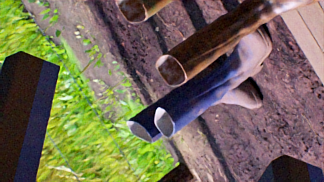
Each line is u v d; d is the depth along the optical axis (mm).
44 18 5020
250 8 2409
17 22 5568
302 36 2559
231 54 2957
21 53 162
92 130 5690
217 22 2414
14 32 5362
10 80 154
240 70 2957
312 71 2770
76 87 5347
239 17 2398
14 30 5624
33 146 141
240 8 2429
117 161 5510
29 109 149
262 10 2401
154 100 4249
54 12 4819
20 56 161
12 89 152
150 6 2333
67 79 5284
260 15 2406
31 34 5465
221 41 2385
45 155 7100
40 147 142
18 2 5337
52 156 6803
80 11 4389
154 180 5070
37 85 156
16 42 5421
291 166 170
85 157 6265
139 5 2447
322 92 2796
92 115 5353
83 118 5543
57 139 6453
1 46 6367
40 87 156
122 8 2433
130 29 3945
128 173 5393
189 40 2393
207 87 2941
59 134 6497
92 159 5984
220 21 2415
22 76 156
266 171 173
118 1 2422
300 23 2525
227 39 2390
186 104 2922
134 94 4460
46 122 148
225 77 2951
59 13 4807
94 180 6156
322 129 2945
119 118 4747
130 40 4028
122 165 5517
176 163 4641
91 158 6034
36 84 156
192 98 2925
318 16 2421
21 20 5618
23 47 5484
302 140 3125
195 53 2365
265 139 3402
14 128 143
